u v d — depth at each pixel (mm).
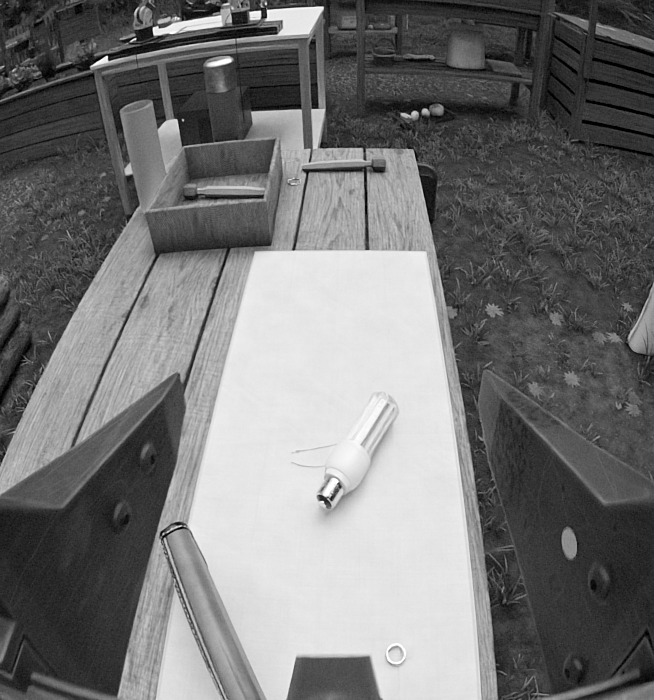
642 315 1660
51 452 616
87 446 90
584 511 77
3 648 51
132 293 855
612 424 1508
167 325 789
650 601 57
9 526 58
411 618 463
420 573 497
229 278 868
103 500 85
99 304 839
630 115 2979
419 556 510
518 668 1022
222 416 654
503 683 1001
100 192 2878
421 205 1023
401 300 805
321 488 534
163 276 885
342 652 443
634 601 61
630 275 2079
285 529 540
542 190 2622
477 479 1410
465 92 3940
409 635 451
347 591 488
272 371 708
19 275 2268
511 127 3314
